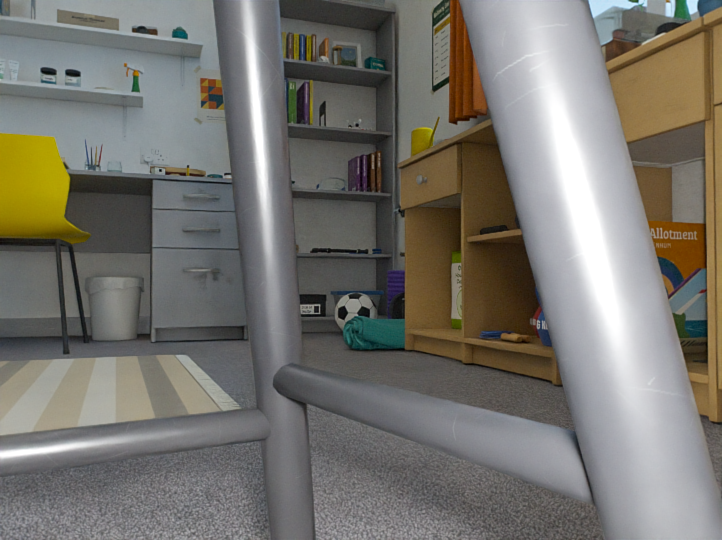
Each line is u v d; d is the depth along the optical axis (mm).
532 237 166
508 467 198
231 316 2789
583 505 683
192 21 3353
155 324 2679
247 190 333
